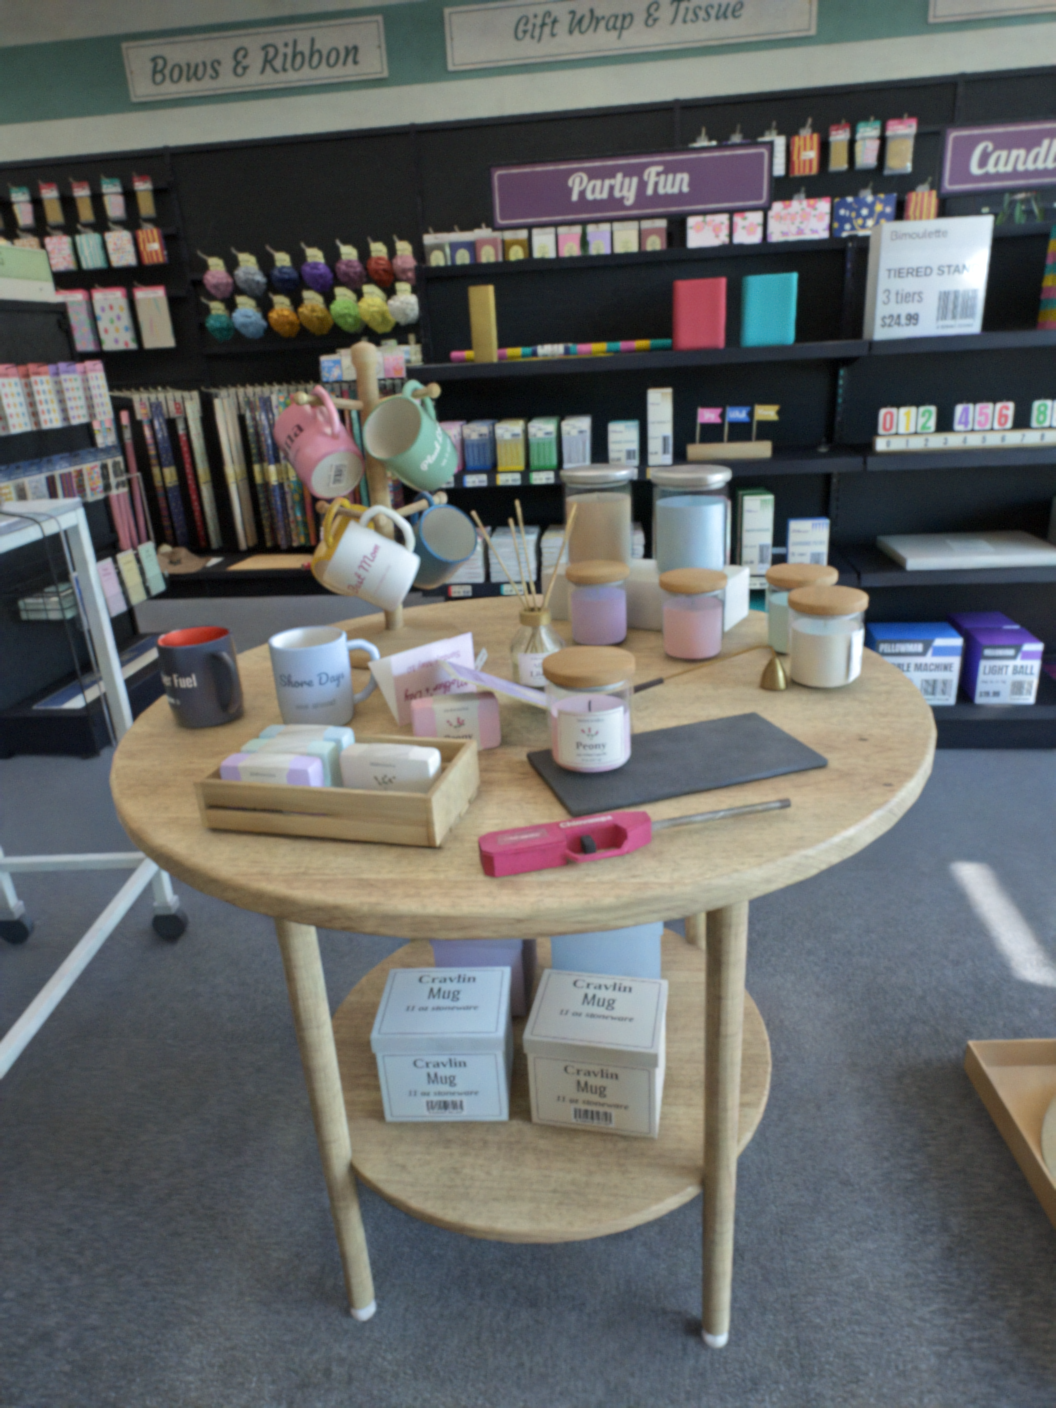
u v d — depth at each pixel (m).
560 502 2.858
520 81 4.228
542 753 0.880
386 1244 1.255
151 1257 1.257
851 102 4.050
